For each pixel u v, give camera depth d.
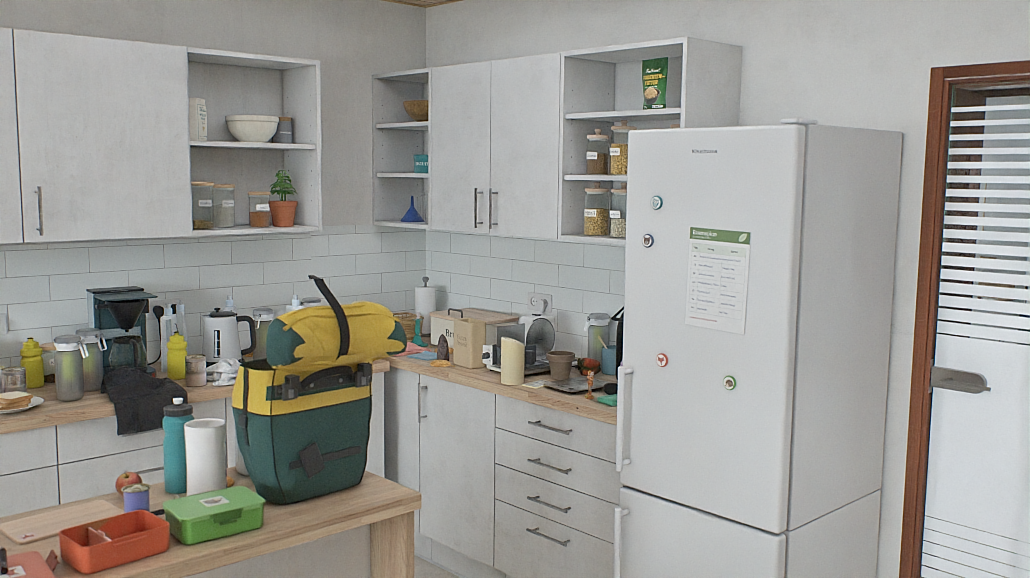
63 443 3.153
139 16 3.761
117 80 3.404
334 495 2.302
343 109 4.444
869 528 3.099
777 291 2.644
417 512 4.092
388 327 2.276
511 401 3.595
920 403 3.018
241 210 4.117
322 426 2.261
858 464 3.001
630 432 3.078
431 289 4.615
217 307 3.836
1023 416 2.820
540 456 3.500
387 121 4.595
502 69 3.859
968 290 2.909
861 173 2.834
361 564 2.445
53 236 3.305
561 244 4.146
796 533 2.771
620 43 3.823
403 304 4.791
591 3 3.920
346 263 4.534
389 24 4.575
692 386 2.883
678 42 3.214
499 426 3.656
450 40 4.595
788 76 3.288
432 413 3.962
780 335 2.648
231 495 2.112
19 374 3.229
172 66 3.535
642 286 2.997
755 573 2.766
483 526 3.772
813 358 2.742
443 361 3.920
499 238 4.439
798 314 2.673
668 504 2.987
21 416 3.044
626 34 3.797
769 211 2.644
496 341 3.781
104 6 3.667
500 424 3.651
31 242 3.300
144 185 3.506
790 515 2.741
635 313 3.026
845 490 2.957
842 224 2.784
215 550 1.962
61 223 3.319
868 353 2.976
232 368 3.546
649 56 3.581
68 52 3.282
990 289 2.862
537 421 3.476
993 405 2.881
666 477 2.983
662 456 2.988
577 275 4.090
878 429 3.075
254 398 2.181
